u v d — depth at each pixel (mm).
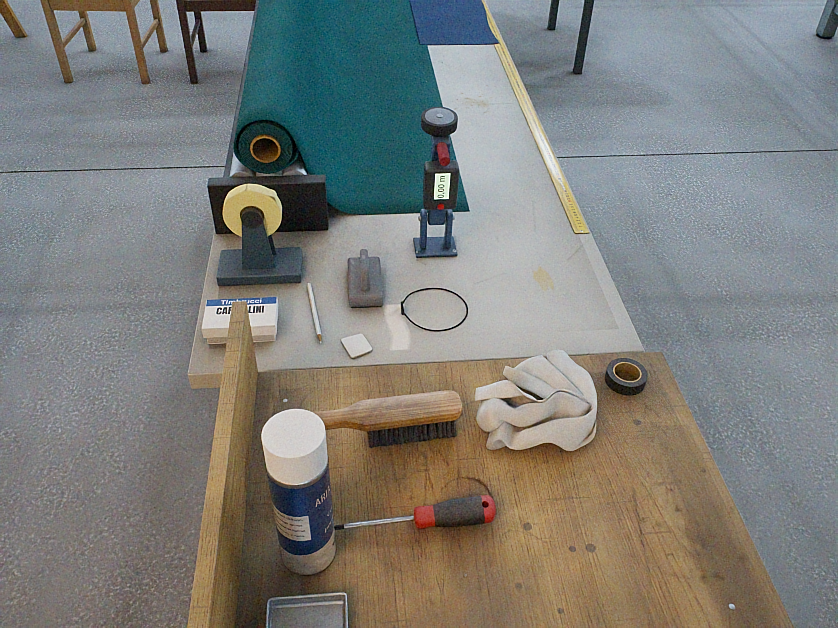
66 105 3708
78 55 4153
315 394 1114
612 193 3231
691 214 3125
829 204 3209
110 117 3627
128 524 1966
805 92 4034
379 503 976
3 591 1820
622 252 2914
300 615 857
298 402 1102
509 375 1132
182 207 3068
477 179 1673
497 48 2220
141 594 1823
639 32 4615
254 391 1095
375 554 921
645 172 3369
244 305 1047
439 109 1332
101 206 3059
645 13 4862
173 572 1868
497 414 1039
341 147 1743
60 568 1868
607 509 977
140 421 2225
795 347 2536
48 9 3650
